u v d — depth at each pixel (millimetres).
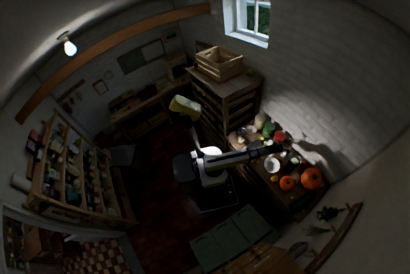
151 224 2012
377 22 193
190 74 1592
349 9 296
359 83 509
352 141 726
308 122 1088
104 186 1950
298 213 1055
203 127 2401
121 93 2456
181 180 1016
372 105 477
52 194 797
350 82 568
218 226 1333
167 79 2644
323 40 583
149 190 2354
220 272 574
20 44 94
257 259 469
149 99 2361
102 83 2087
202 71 1447
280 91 1217
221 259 1047
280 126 1477
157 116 2840
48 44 360
